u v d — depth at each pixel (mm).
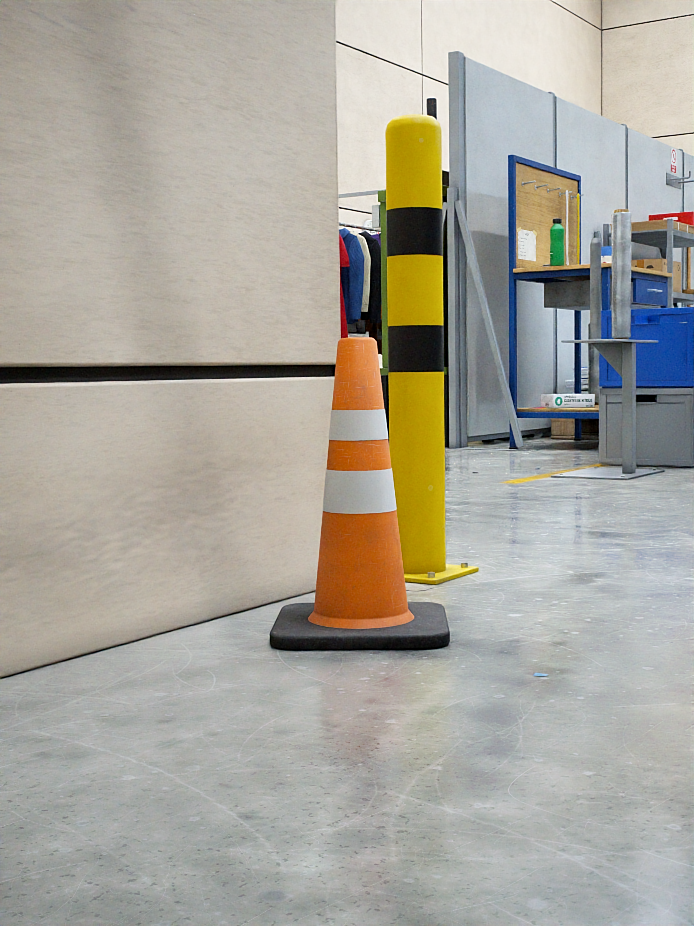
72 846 1078
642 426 5044
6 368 1678
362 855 1048
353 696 1559
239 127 2069
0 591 1666
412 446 2404
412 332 2386
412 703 1522
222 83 2029
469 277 6343
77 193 1764
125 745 1368
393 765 1285
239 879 1002
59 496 1752
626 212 4712
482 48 18300
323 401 2301
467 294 6333
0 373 1670
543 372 7143
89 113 1780
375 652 1800
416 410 2398
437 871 1012
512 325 6164
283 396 2195
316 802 1178
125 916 937
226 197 2045
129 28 1843
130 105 1850
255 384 2126
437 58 17179
